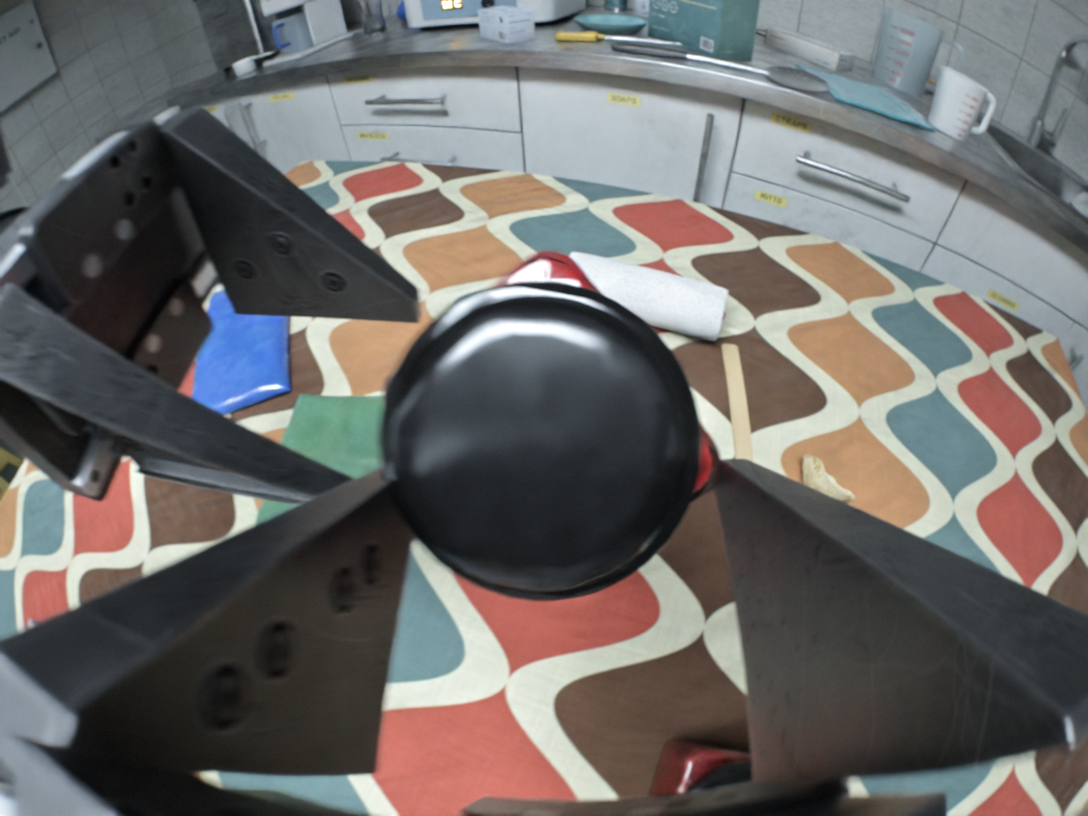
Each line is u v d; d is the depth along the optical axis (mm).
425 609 327
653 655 296
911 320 480
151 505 383
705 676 282
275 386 454
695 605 316
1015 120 593
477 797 239
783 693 60
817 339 467
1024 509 307
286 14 865
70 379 58
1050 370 412
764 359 454
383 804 233
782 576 68
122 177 79
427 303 532
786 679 60
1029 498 313
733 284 526
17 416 63
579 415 85
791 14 764
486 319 86
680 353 465
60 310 72
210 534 365
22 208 82
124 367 68
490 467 88
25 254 58
